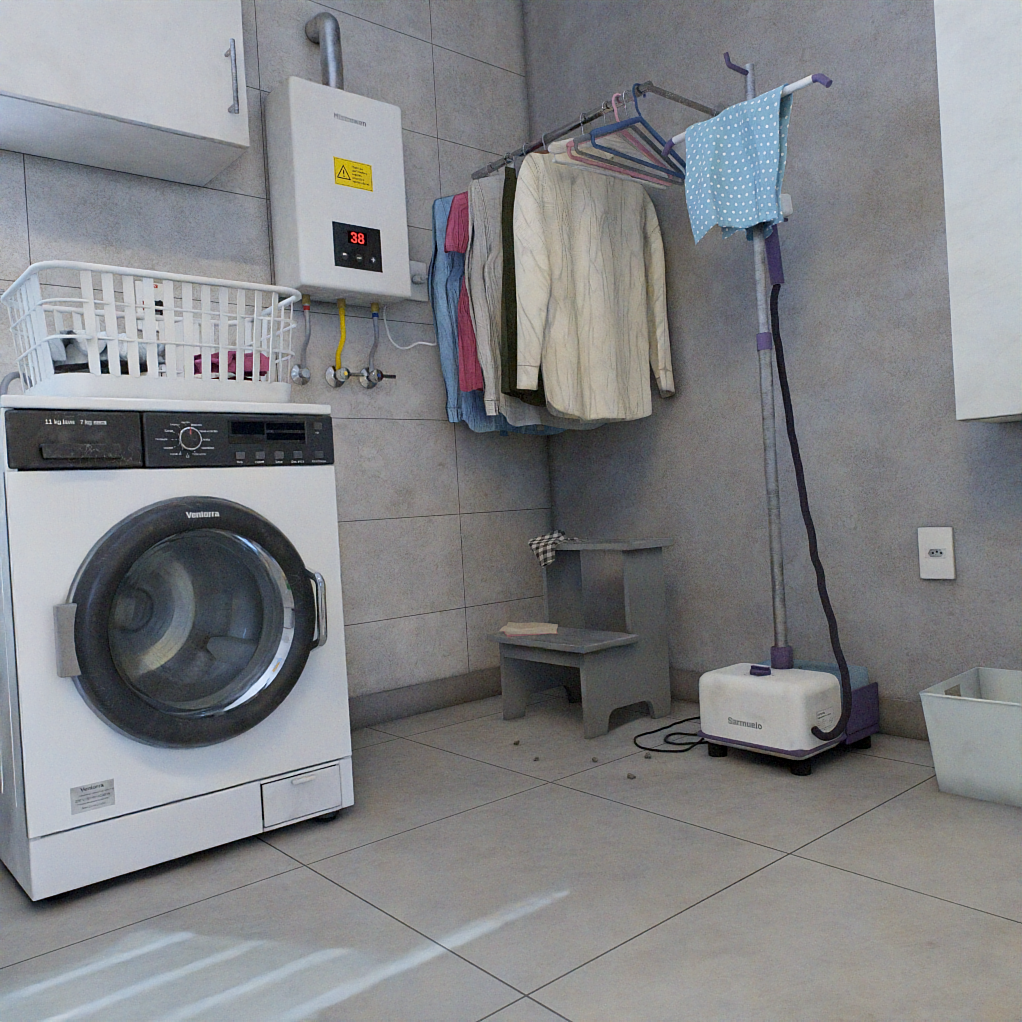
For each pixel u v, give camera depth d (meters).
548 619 2.668
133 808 1.544
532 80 3.053
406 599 2.690
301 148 2.327
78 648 1.462
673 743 2.205
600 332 2.415
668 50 2.604
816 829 1.611
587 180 2.422
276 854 1.642
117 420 1.543
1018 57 1.700
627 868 1.490
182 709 1.580
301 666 1.709
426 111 2.796
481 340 2.498
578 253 2.414
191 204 2.300
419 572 2.724
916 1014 1.037
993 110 1.738
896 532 2.154
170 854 1.584
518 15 3.062
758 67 2.379
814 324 2.292
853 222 2.198
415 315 2.744
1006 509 1.961
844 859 1.476
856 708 2.036
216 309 2.335
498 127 2.987
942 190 2.031
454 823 1.749
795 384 2.342
